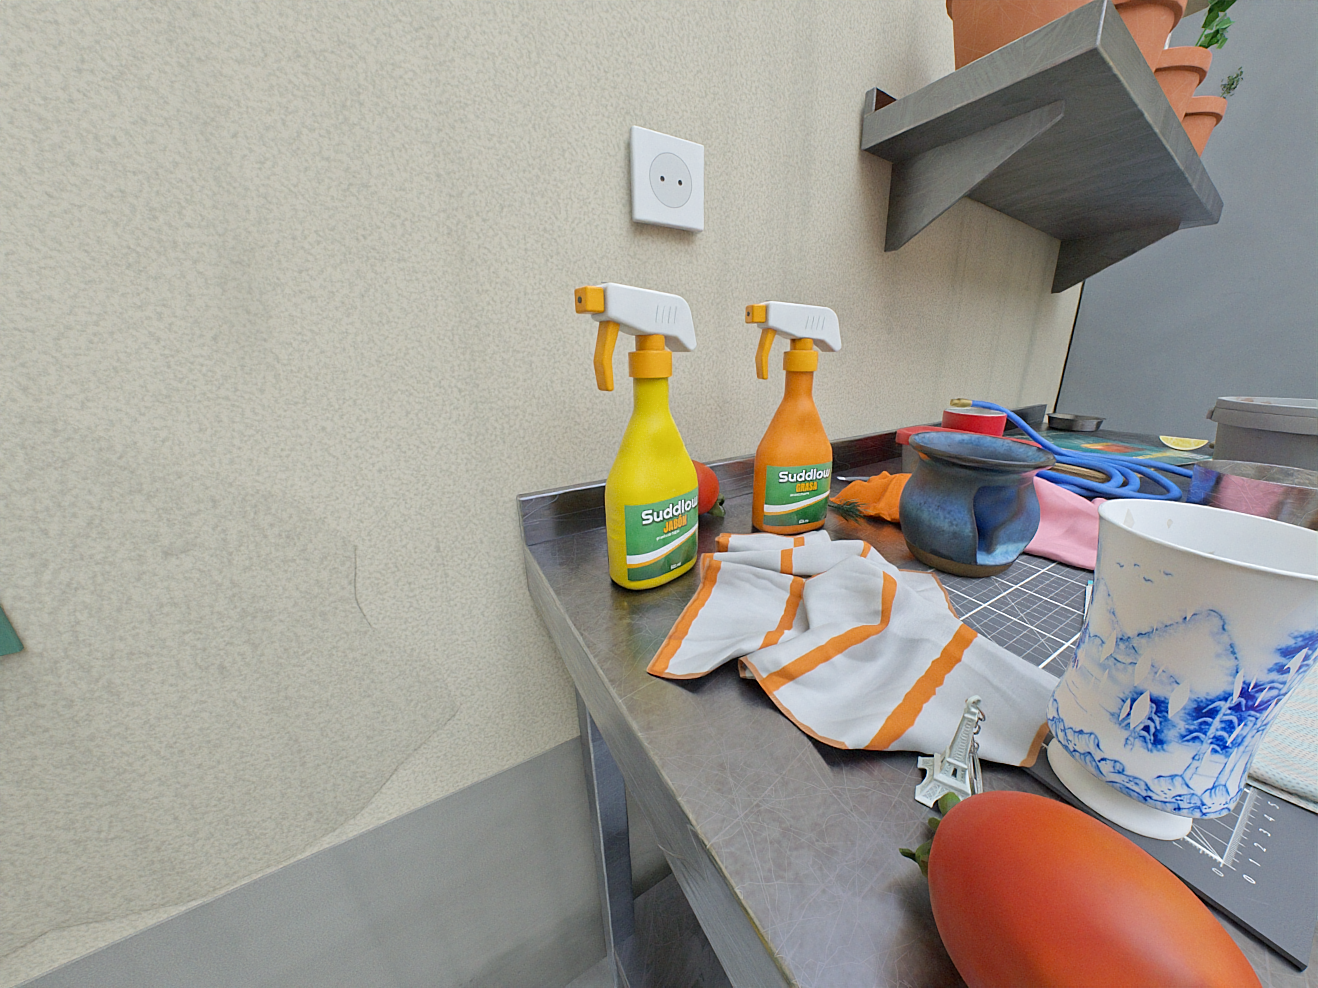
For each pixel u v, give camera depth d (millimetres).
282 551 314
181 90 232
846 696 214
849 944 120
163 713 295
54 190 216
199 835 326
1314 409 453
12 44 197
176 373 262
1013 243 808
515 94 323
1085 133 460
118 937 314
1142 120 428
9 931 274
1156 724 129
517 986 581
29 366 227
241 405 284
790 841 149
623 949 554
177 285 252
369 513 344
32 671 253
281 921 380
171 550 278
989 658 211
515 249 353
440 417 356
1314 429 455
